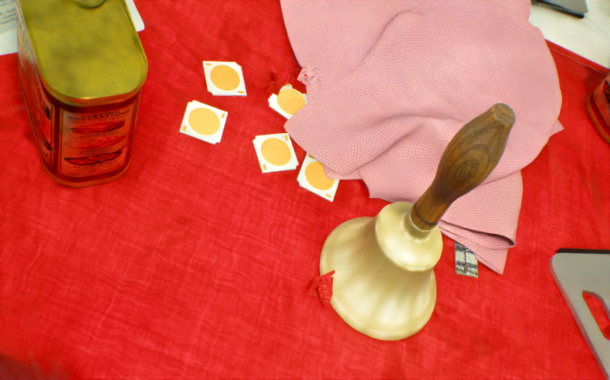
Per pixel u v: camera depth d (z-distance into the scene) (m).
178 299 0.423
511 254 0.518
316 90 0.531
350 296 0.446
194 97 0.503
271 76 0.528
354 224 0.475
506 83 0.563
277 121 0.514
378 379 0.435
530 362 0.477
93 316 0.402
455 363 0.459
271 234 0.466
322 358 0.432
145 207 0.449
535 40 0.585
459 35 0.576
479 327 0.479
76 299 0.405
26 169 0.438
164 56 0.513
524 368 0.474
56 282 0.408
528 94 0.556
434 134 0.509
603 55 0.669
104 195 0.444
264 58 0.541
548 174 0.569
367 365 0.438
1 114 0.452
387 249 0.421
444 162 0.374
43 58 0.381
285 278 0.453
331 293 0.451
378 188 0.499
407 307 0.447
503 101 0.551
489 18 0.581
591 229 0.554
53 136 0.404
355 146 0.504
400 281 0.429
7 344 0.402
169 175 0.465
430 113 0.540
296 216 0.479
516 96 0.555
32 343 0.396
